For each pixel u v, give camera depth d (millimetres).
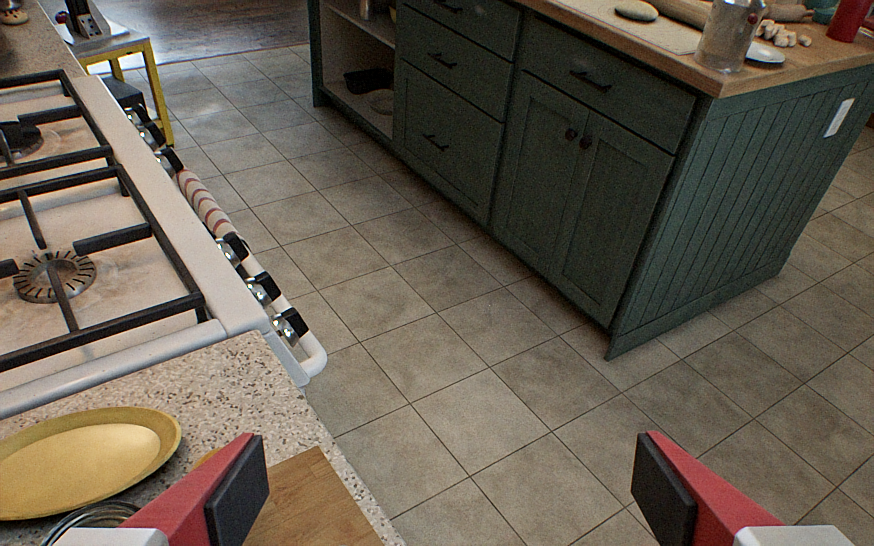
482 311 2102
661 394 1907
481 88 1979
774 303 2295
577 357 1988
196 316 635
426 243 2349
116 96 2448
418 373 1875
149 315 592
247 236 2280
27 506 466
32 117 853
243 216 2368
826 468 1761
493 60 1881
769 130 1600
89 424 522
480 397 1830
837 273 2483
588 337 2060
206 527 112
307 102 3126
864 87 1767
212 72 3297
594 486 1646
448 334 2007
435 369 1893
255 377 587
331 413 1738
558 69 1681
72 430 518
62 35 2264
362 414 1745
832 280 2444
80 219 756
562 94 1705
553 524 1555
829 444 1826
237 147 2740
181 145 2713
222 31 3748
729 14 1246
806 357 2095
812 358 2095
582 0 1610
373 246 2305
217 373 586
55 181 737
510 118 1950
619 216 1716
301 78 3334
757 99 1452
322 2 2741
